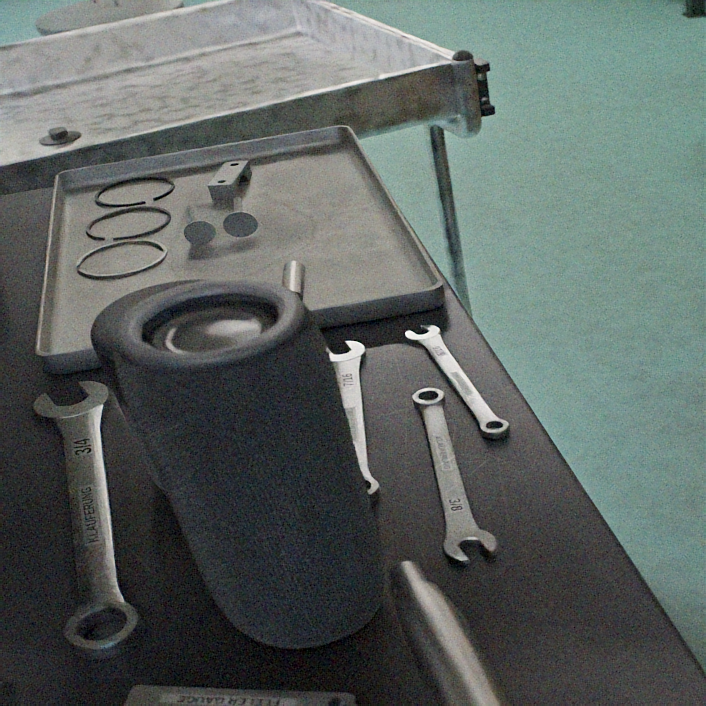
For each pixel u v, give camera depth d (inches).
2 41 188.53
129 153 52.26
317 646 19.25
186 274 32.50
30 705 18.98
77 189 39.57
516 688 18.00
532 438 23.74
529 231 100.58
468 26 160.96
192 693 18.39
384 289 30.17
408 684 18.35
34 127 64.65
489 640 18.96
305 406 15.94
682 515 65.44
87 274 33.11
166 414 15.62
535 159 114.93
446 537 21.11
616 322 85.12
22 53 69.62
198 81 68.54
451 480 22.59
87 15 119.97
